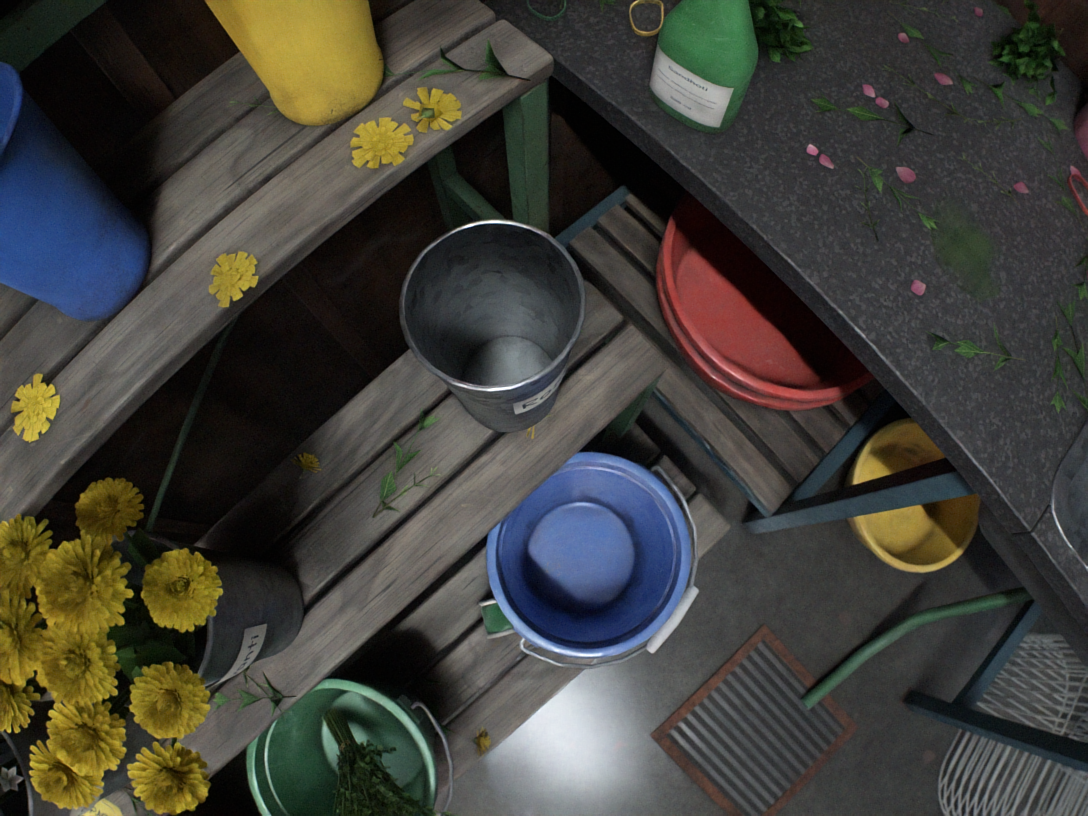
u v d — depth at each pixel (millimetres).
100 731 246
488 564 676
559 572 863
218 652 395
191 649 385
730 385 899
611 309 653
